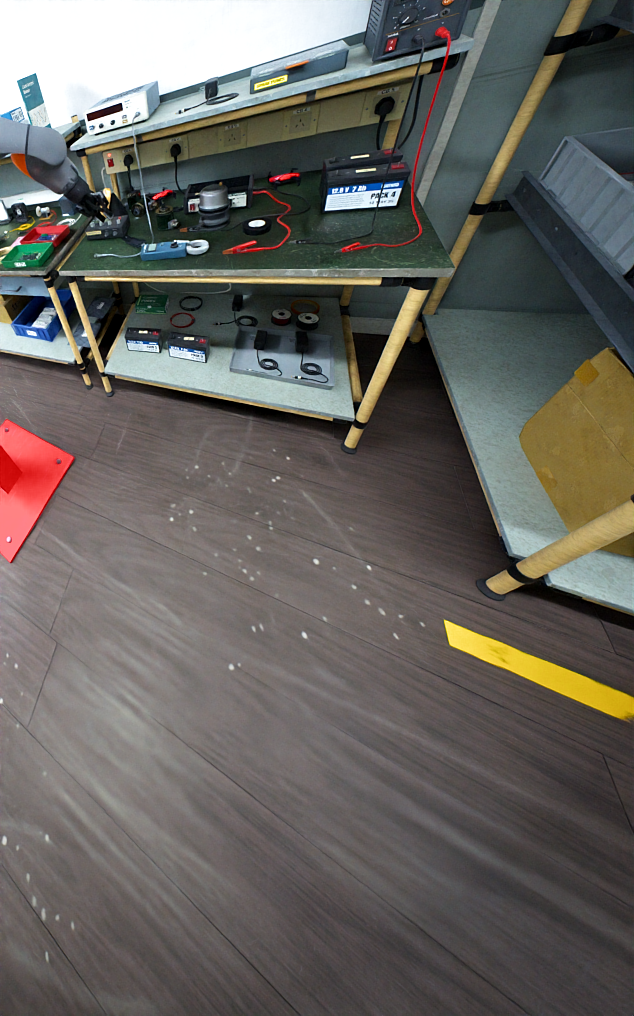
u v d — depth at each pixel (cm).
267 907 58.5
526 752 61.3
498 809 58.4
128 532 110.2
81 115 134.1
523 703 65.0
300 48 93.2
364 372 124.7
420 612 77.6
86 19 112.2
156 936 59.8
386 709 69.5
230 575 93.6
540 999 47.7
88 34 114.8
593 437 64.5
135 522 111.8
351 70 73.2
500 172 86.1
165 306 156.4
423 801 61.0
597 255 64.3
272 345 124.2
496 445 82.6
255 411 127.1
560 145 77.3
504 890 53.6
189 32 102.1
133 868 65.4
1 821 74.8
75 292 118.7
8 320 193.3
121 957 59.4
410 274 65.9
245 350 126.5
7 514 127.2
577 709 62.8
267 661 79.6
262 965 55.2
